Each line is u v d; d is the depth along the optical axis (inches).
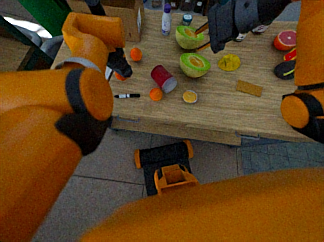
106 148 52.80
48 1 38.79
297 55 11.06
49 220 45.26
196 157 52.76
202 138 47.32
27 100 5.56
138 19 24.14
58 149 4.87
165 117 21.98
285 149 54.79
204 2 73.58
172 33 27.96
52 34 49.69
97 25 11.58
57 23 44.69
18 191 3.67
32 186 3.95
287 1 10.58
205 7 68.16
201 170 51.28
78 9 22.33
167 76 20.82
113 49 13.64
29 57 26.47
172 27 28.49
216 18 13.93
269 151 54.31
